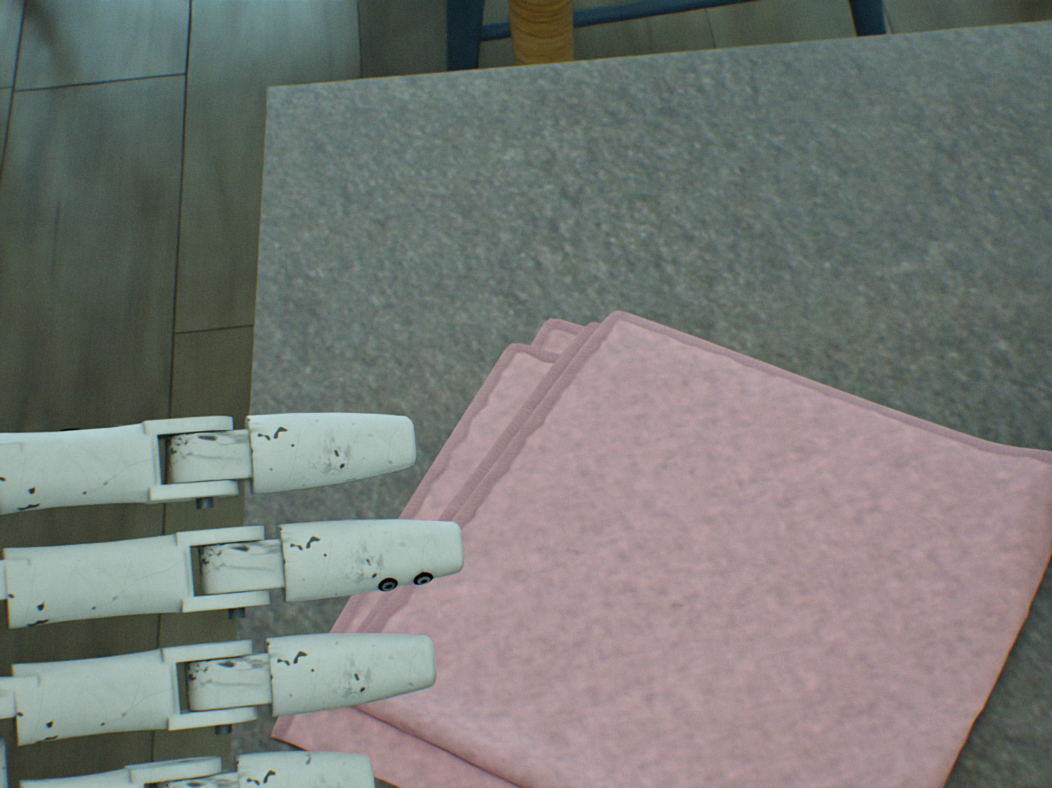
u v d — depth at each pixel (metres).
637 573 0.553
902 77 0.698
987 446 0.577
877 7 1.800
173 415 1.686
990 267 0.631
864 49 0.710
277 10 2.065
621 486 0.575
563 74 0.712
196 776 0.332
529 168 0.679
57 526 1.611
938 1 2.000
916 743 0.506
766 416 0.589
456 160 0.684
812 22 1.990
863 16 1.804
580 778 0.506
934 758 0.501
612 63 0.714
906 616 0.537
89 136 1.946
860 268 0.635
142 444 0.336
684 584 0.549
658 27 2.002
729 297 0.630
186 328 1.756
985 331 0.613
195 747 1.459
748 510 0.566
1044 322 0.613
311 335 0.631
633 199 0.664
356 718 0.529
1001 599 0.537
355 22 2.042
